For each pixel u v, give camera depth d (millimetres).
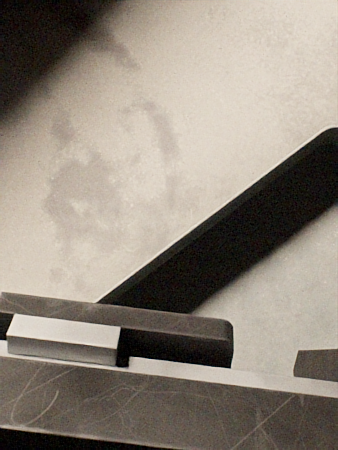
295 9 381
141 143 385
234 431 126
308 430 128
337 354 192
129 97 387
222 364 145
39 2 395
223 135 381
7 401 127
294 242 373
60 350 137
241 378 139
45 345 136
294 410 132
